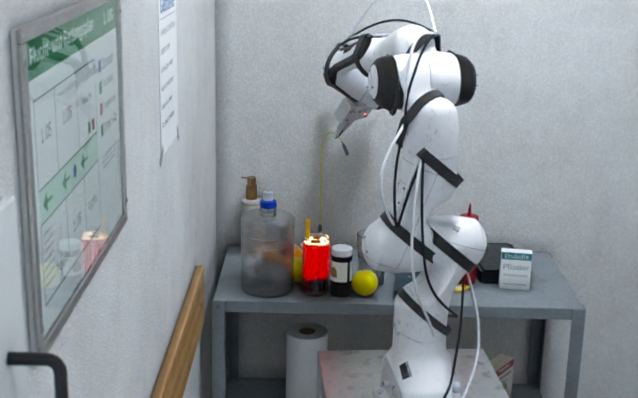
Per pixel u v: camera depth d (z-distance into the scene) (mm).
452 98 1973
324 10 2614
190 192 2186
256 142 2715
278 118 2695
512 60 2646
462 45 2636
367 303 2397
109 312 1353
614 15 2610
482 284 2530
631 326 2855
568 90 2667
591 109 2680
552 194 2748
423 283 2033
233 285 2490
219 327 2412
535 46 2635
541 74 2655
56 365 579
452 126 1906
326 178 2741
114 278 1381
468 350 2319
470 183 2741
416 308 2001
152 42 1651
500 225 2774
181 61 2000
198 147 2314
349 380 2163
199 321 2246
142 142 1577
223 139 2713
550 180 2737
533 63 2647
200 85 2327
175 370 1874
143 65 1571
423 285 2028
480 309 2396
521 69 2652
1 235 564
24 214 940
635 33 2623
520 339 2869
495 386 2150
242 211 2693
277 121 2698
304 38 2635
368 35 2199
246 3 2611
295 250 2631
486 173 2733
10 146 902
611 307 2839
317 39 2635
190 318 2083
